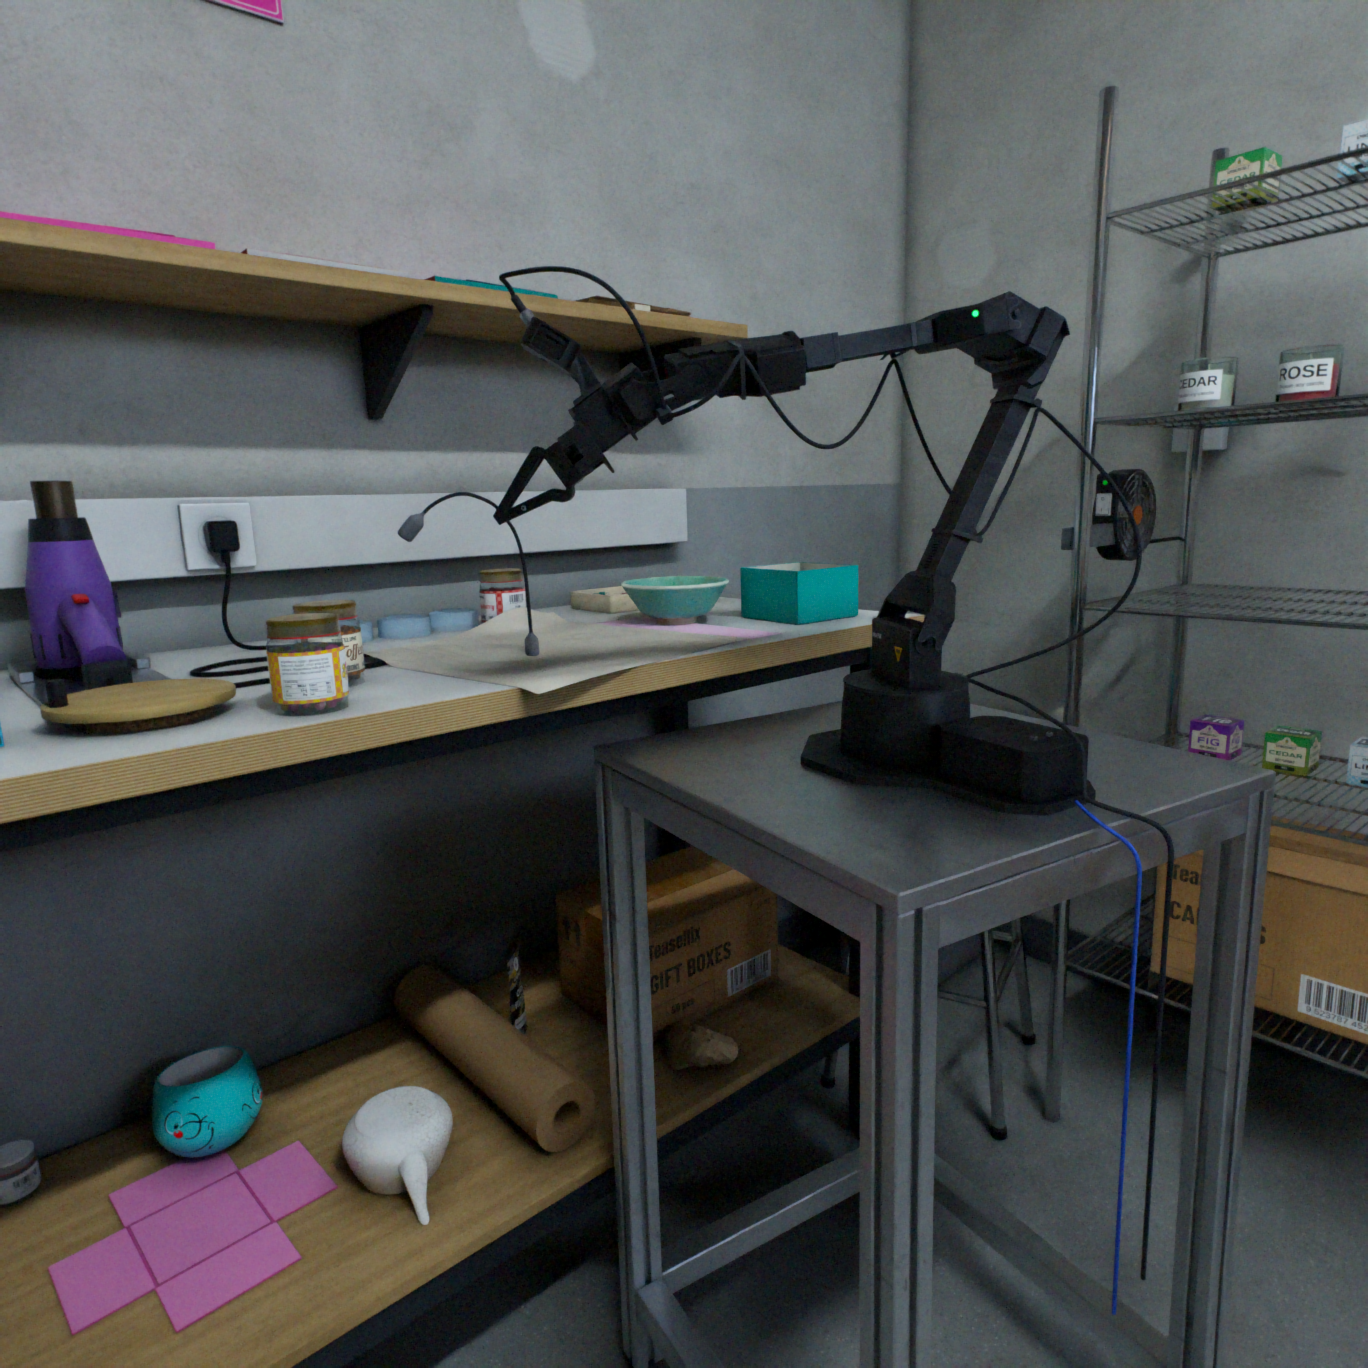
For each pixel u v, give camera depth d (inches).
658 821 36.38
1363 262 60.13
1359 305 60.59
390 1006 60.30
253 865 53.43
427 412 56.77
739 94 69.67
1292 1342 47.35
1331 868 53.80
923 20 80.14
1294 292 63.07
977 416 81.69
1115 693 76.19
